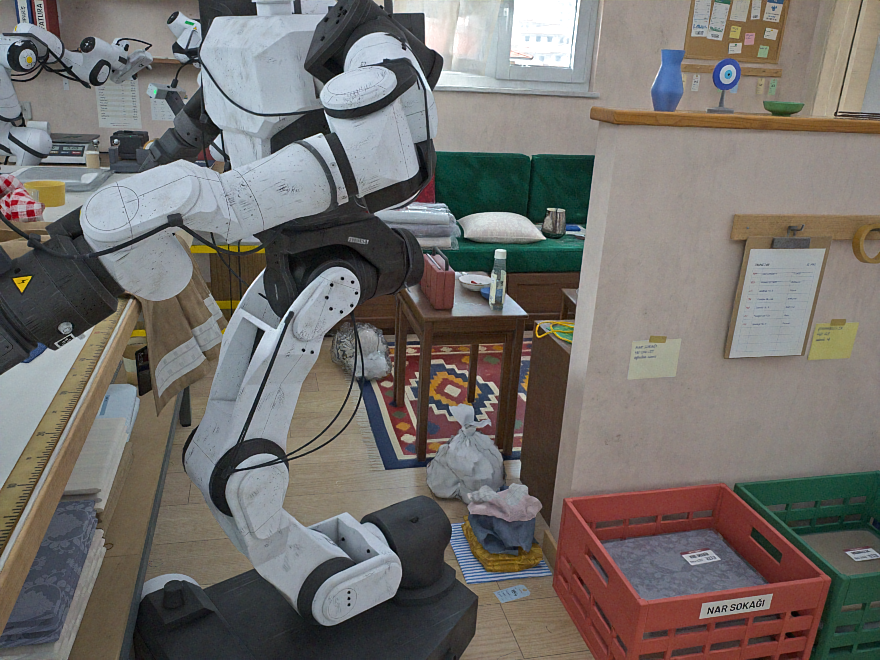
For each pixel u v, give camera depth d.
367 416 2.829
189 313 1.399
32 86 3.603
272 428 1.284
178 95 1.612
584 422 1.854
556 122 4.240
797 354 1.883
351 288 1.254
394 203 0.782
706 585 1.733
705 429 1.947
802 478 2.024
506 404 2.573
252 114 1.077
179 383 1.359
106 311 0.703
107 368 0.949
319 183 0.719
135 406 2.175
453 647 1.593
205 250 2.912
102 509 1.617
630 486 1.957
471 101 4.093
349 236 1.251
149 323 1.245
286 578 1.407
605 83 4.224
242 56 1.053
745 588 1.577
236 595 1.621
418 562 1.601
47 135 2.828
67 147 3.321
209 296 1.527
